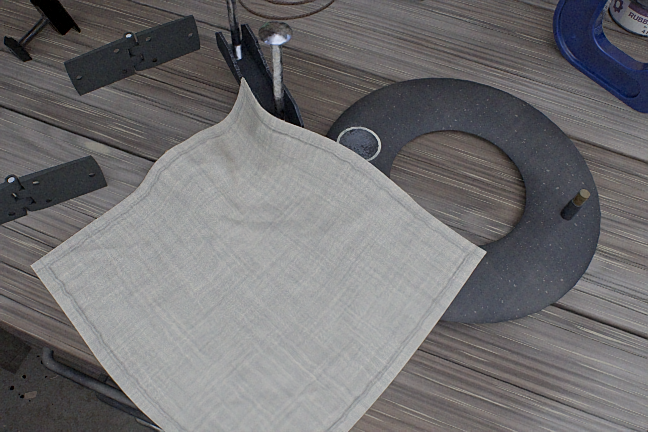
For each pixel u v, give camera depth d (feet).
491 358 1.206
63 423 3.760
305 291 1.266
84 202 1.367
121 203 1.364
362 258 1.264
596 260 1.338
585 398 1.168
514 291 1.236
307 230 1.327
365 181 1.342
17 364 3.906
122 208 1.357
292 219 1.352
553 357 1.212
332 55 1.656
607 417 1.148
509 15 1.783
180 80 1.583
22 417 3.765
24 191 1.273
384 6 1.778
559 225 1.325
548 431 1.131
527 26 1.760
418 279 1.236
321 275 1.280
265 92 1.471
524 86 1.623
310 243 1.314
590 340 1.234
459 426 1.131
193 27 1.570
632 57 1.710
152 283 1.256
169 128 1.494
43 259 1.280
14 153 1.434
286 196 1.384
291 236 1.331
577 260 1.287
